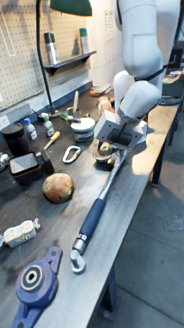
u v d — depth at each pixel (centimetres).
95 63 151.7
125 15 38.9
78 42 122.6
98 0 134.4
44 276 32.9
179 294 102.4
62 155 72.9
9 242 41.9
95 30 140.2
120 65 198.2
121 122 47.9
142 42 38.6
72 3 52.6
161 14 44.8
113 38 169.2
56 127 94.4
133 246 126.8
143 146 72.1
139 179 57.4
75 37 118.7
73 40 117.6
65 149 76.3
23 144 73.2
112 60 178.2
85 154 71.8
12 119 87.9
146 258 119.6
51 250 40.2
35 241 44.0
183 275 109.7
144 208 151.3
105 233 43.8
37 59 96.0
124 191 54.0
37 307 31.9
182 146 216.7
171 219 140.6
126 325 94.3
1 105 84.2
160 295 102.9
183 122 264.4
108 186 53.2
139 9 36.9
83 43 119.4
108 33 157.7
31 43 90.5
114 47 175.4
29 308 31.7
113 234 43.4
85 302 33.3
